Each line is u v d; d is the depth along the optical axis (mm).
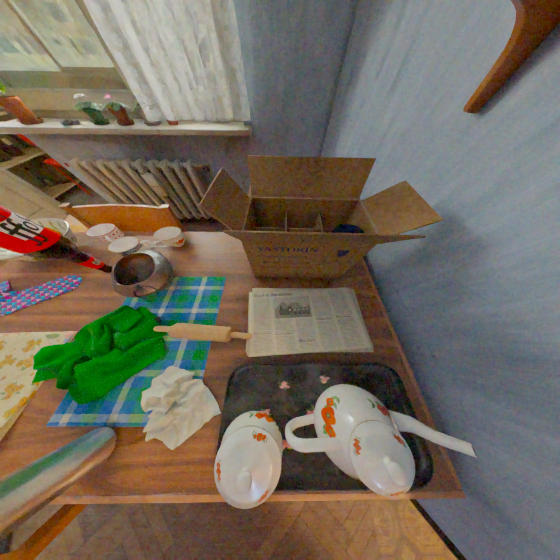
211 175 1153
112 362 292
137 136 995
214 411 276
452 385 273
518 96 200
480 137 237
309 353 338
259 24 636
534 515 186
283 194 345
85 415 275
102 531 601
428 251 317
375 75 488
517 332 200
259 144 1039
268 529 607
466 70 254
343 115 721
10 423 267
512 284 204
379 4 470
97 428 259
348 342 333
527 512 191
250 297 393
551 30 174
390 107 424
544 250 180
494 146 221
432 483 236
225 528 607
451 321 275
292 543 590
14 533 596
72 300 404
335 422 211
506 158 210
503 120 213
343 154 719
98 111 859
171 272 404
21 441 257
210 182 1298
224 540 592
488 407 227
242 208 304
